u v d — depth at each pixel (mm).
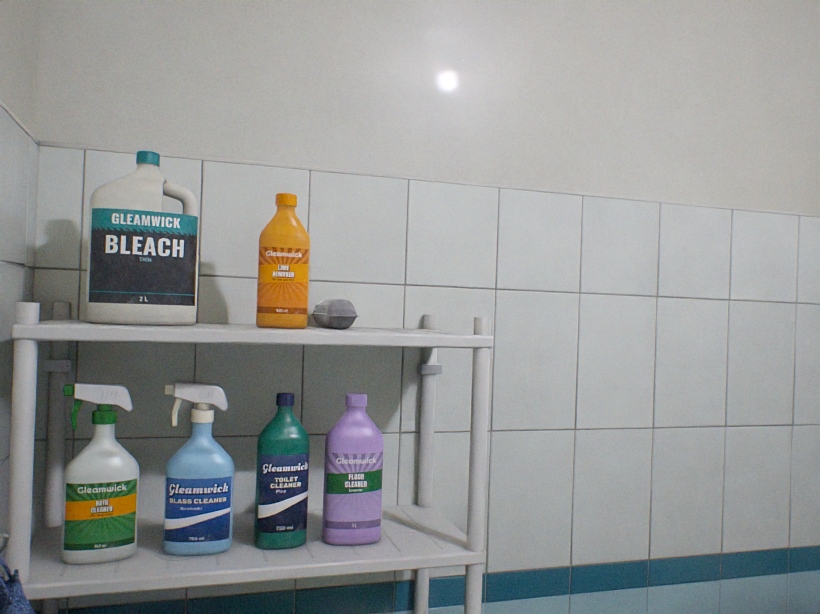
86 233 1271
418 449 1461
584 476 1578
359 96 1429
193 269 1133
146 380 1303
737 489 1703
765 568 1729
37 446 1249
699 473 1670
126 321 1080
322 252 1400
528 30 1542
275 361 1373
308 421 1392
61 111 1266
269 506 1148
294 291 1165
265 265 1161
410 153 1462
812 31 1777
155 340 1025
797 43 1763
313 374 1395
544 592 1549
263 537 1149
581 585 1576
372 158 1438
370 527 1193
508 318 1521
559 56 1564
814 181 1781
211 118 1343
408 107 1460
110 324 1085
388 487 1442
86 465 1061
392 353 1444
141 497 1301
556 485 1557
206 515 1114
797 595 1758
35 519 1248
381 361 1437
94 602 1277
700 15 1676
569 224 1565
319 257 1398
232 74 1355
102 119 1286
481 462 1180
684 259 1655
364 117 1432
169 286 1104
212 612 1339
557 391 1557
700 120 1677
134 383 1296
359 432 1191
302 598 1390
